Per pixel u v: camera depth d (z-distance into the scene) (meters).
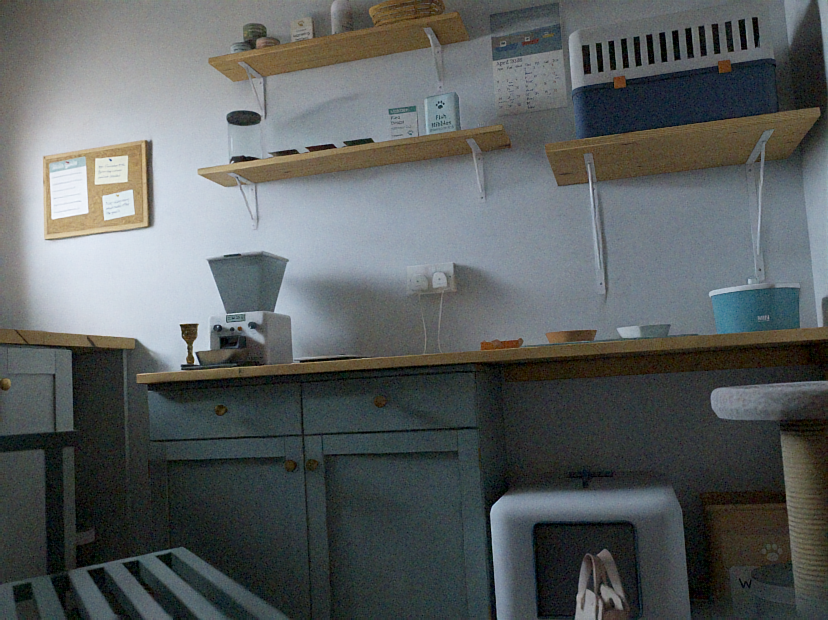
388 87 2.375
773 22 2.089
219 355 2.033
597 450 2.138
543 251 2.214
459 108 2.224
